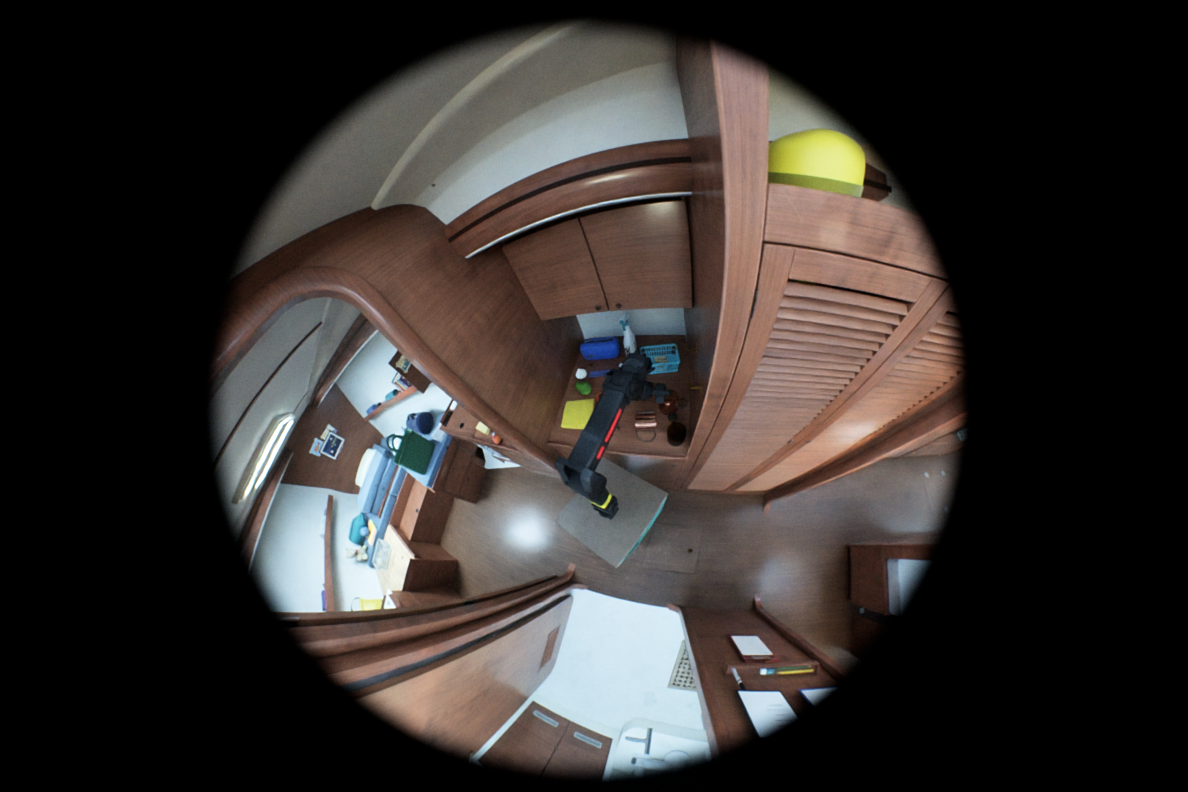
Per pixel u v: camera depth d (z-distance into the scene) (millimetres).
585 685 653
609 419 438
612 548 641
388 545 1189
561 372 1111
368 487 1310
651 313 1170
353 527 1145
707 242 287
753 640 389
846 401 261
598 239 535
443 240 399
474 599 546
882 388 187
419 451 1446
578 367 1237
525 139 210
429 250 370
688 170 239
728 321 260
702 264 376
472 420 1465
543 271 677
